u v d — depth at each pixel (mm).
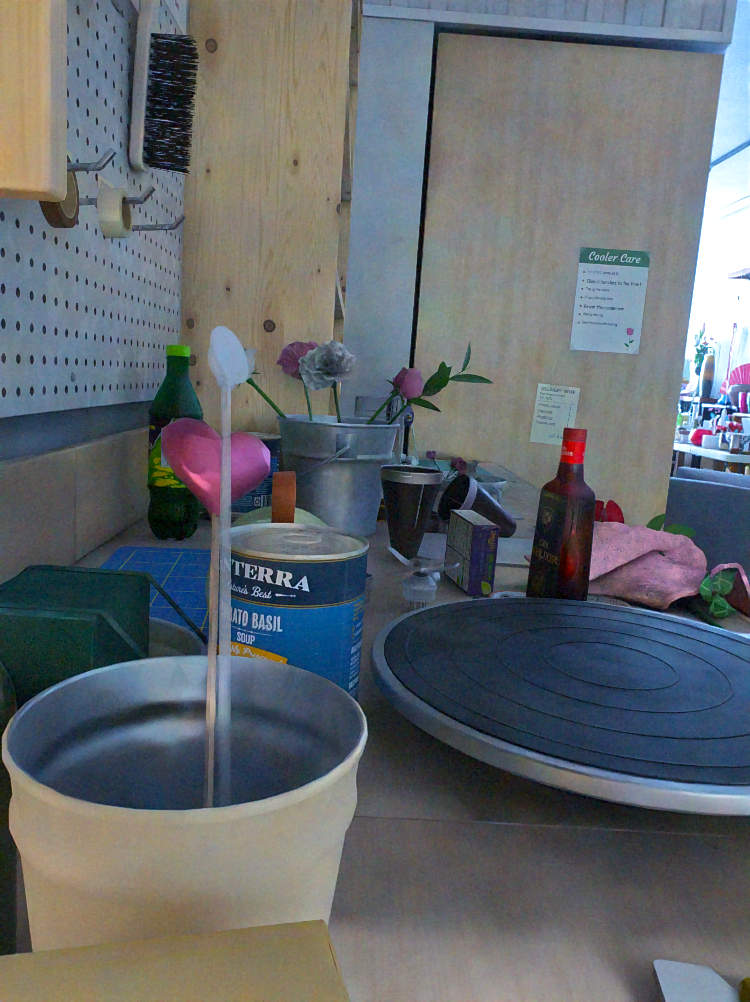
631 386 2373
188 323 1166
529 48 2221
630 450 2403
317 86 1119
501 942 297
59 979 137
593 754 364
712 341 7896
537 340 2347
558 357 2356
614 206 2292
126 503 959
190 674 269
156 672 264
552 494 670
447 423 2380
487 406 2374
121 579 440
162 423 890
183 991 137
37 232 627
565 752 364
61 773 239
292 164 1134
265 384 1182
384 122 2225
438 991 271
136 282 909
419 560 702
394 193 2255
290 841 191
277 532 483
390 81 2209
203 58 1110
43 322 650
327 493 986
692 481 3649
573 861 350
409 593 699
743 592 786
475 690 429
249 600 421
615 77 2238
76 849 181
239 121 1124
